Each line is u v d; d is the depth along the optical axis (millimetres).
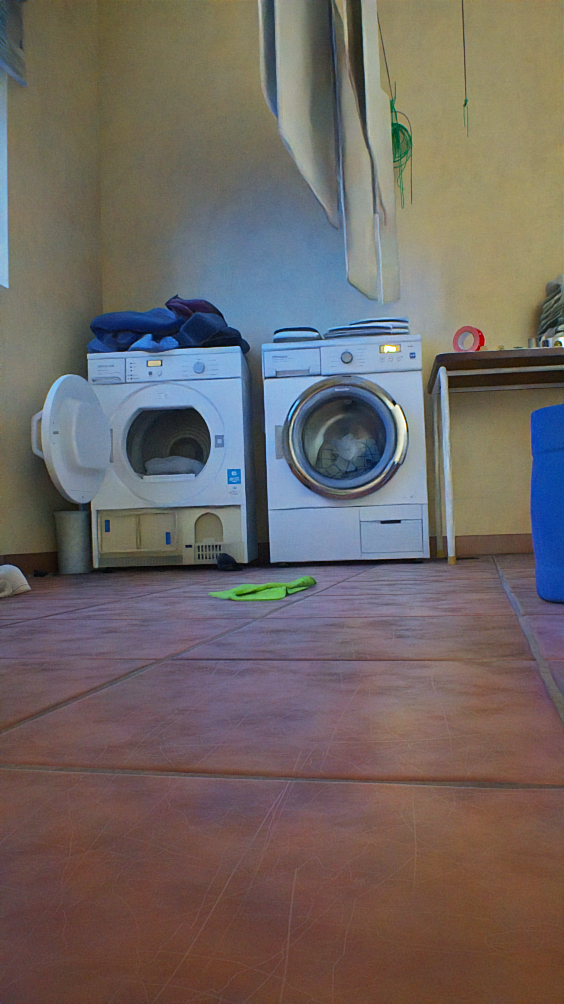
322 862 352
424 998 245
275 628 1208
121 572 3164
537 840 366
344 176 2326
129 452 3557
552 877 326
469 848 361
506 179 3542
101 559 3121
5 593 2052
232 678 809
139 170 3765
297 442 3021
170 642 1092
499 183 3546
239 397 3101
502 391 3528
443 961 266
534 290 3518
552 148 3518
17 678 845
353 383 2991
